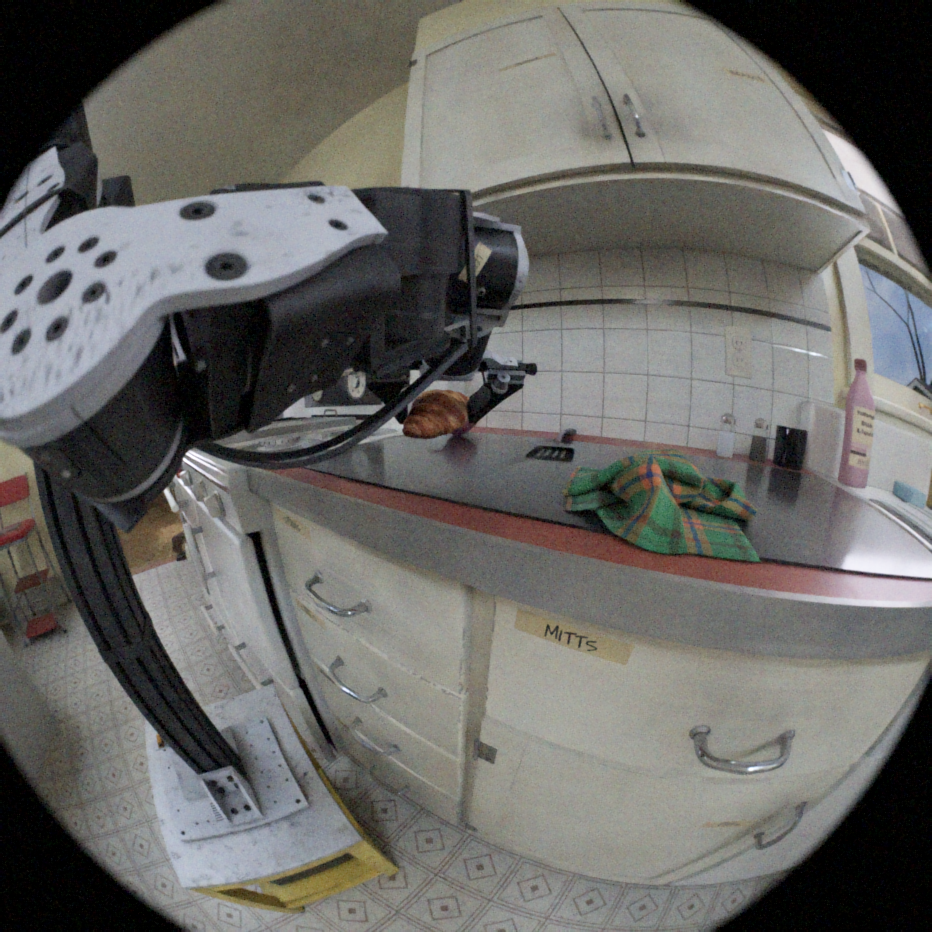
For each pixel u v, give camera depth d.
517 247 0.163
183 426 0.087
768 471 0.343
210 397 0.076
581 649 0.190
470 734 0.317
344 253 0.072
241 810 0.203
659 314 0.559
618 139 0.268
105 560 0.158
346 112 0.839
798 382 0.386
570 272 0.651
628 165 0.287
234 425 0.107
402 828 0.468
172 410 0.070
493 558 0.190
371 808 0.520
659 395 0.606
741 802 0.096
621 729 0.179
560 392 0.745
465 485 0.299
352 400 1.049
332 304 0.071
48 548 0.790
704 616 0.119
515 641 0.223
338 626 0.391
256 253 0.050
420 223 0.096
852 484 0.241
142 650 0.179
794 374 0.389
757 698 0.111
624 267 0.573
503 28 0.214
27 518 0.645
